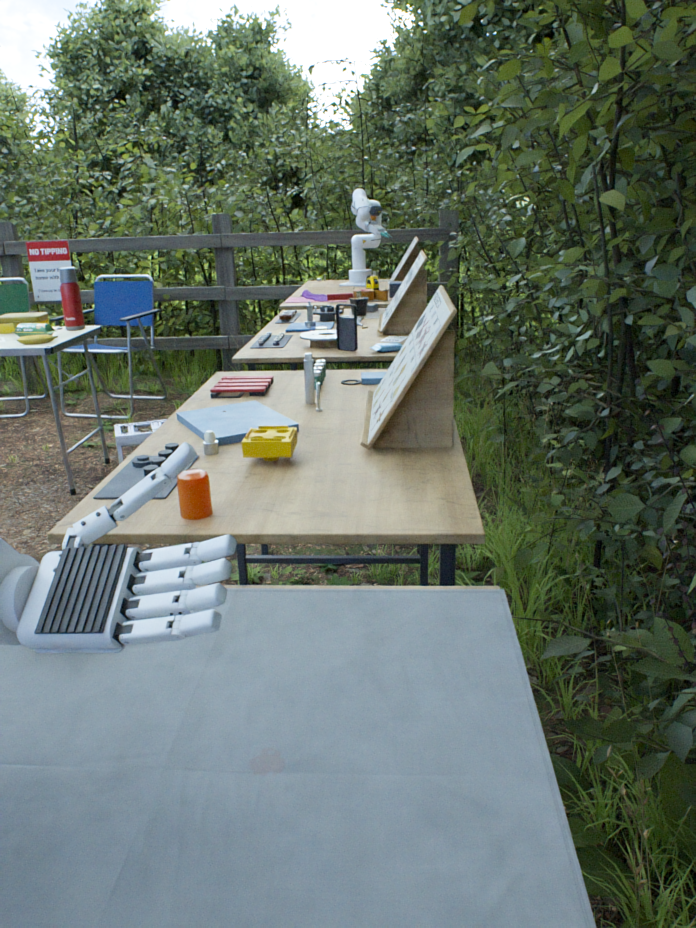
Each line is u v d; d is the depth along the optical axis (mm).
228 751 689
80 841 592
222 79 18739
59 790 646
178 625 531
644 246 1762
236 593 973
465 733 704
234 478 1389
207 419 1714
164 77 19010
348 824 603
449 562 1233
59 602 565
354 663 817
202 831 600
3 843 591
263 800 630
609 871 1337
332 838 590
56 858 577
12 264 5251
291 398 1953
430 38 17707
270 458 1475
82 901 539
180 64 19018
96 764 676
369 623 895
